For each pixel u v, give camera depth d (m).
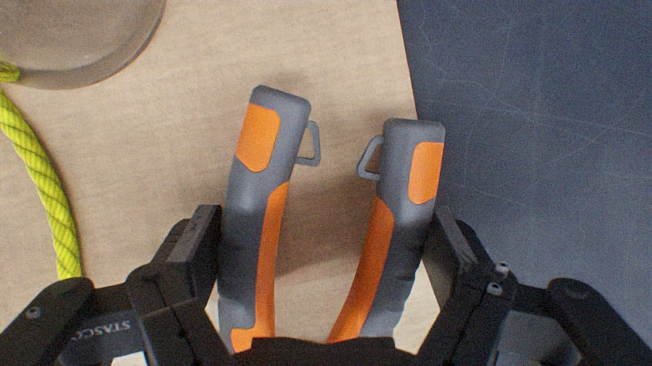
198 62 0.153
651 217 0.169
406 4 0.157
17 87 0.152
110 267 0.160
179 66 0.153
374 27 0.154
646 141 0.165
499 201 0.166
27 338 0.089
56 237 0.151
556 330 0.104
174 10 0.151
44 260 0.159
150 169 0.156
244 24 0.152
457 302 0.094
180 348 0.081
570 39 0.160
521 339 0.109
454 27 0.159
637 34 0.161
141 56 0.152
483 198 0.166
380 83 0.156
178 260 0.116
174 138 0.156
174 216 0.158
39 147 0.150
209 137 0.156
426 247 0.149
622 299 0.172
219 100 0.155
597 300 0.102
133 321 0.106
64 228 0.151
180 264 0.116
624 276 0.171
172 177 0.157
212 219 0.138
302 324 0.164
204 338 0.083
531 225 0.167
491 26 0.159
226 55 0.153
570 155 0.165
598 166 0.166
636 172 0.167
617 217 0.168
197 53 0.153
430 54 0.159
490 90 0.162
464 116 0.162
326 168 0.158
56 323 0.093
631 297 0.172
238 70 0.154
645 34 0.161
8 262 0.158
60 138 0.154
